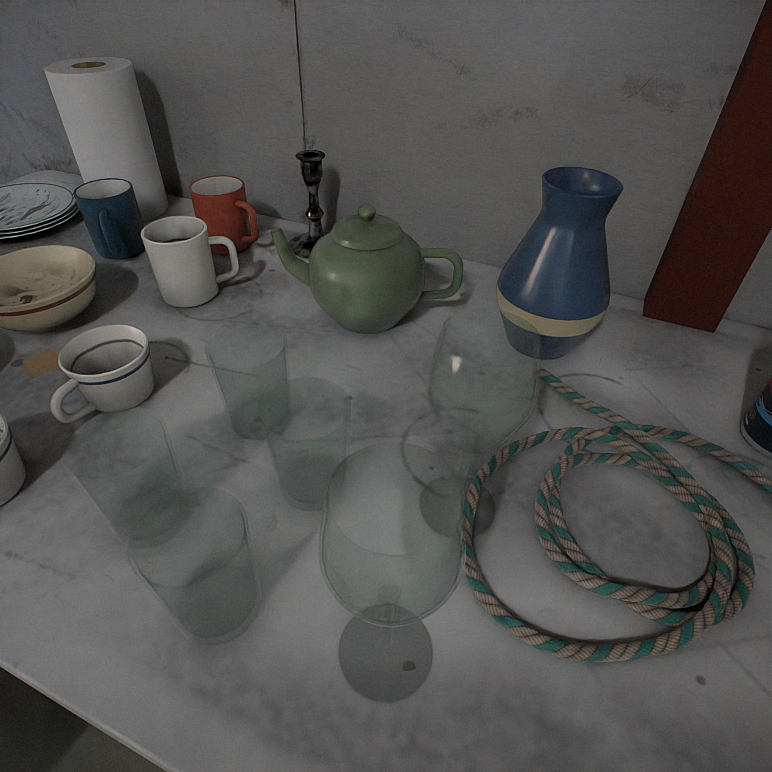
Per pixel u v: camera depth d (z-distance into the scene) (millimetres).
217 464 491
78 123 754
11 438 443
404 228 813
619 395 576
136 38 792
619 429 523
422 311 689
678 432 519
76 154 796
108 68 737
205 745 324
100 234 742
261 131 808
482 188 725
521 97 635
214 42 747
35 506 451
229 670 357
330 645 371
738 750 327
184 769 314
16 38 882
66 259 679
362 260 575
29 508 449
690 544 438
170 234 681
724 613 383
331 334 647
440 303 705
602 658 360
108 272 746
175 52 781
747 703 347
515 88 631
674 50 547
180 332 643
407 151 735
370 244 572
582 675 360
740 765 321
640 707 345
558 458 494
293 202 867
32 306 575
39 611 383
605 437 497
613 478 489
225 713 337
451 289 634
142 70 824
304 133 783
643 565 423
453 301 709
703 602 400
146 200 855
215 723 333
